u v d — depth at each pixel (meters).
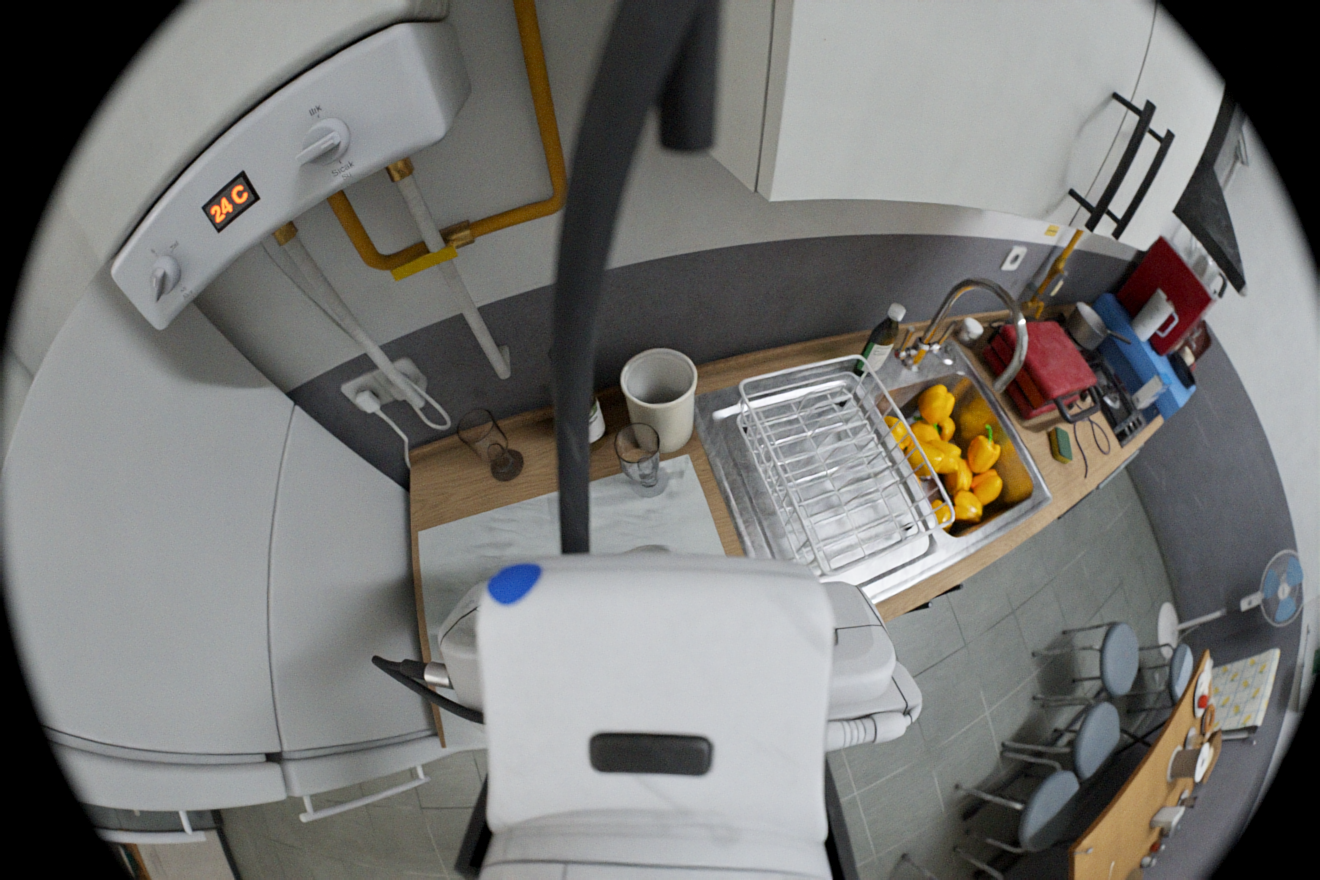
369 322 0.473
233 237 0.143
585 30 0.244
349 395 0.560
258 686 0.268
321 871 0.800
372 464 0.752
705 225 0.529
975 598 1.416
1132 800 0.357
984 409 0.807
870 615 0.158
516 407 0.769
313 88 0.099
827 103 0.144
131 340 0.144
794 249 0.608
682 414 0.656
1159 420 0.771
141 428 0.171
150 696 0.108
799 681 0.059
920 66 0.118
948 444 0.795
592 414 0.660
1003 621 1.354
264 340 0.394
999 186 0.199
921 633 1.377
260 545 0.352
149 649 0.130
